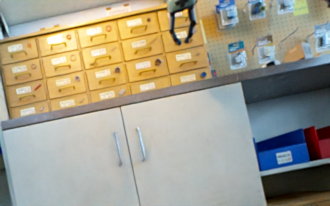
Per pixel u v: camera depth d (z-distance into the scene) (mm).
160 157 915
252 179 905
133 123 919
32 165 927
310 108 1272
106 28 1070
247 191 905
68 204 921
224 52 1288
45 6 1254
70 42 1076
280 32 1282
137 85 1066
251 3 1205
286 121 1274
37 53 1079
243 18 1288
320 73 1006
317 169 1267
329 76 1072
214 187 908
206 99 913
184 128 914
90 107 924
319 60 904
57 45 1077
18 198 926
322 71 985
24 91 1077
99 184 919
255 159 906
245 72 910
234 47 1202
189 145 913
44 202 924
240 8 1289
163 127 916
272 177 1273
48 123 927
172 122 915
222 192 908
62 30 1077
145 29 1067
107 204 918
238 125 909
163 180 914
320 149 949
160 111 917
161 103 917
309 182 1268
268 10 1285
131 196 916
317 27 1192
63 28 1069
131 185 916
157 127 916
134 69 1067
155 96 918
